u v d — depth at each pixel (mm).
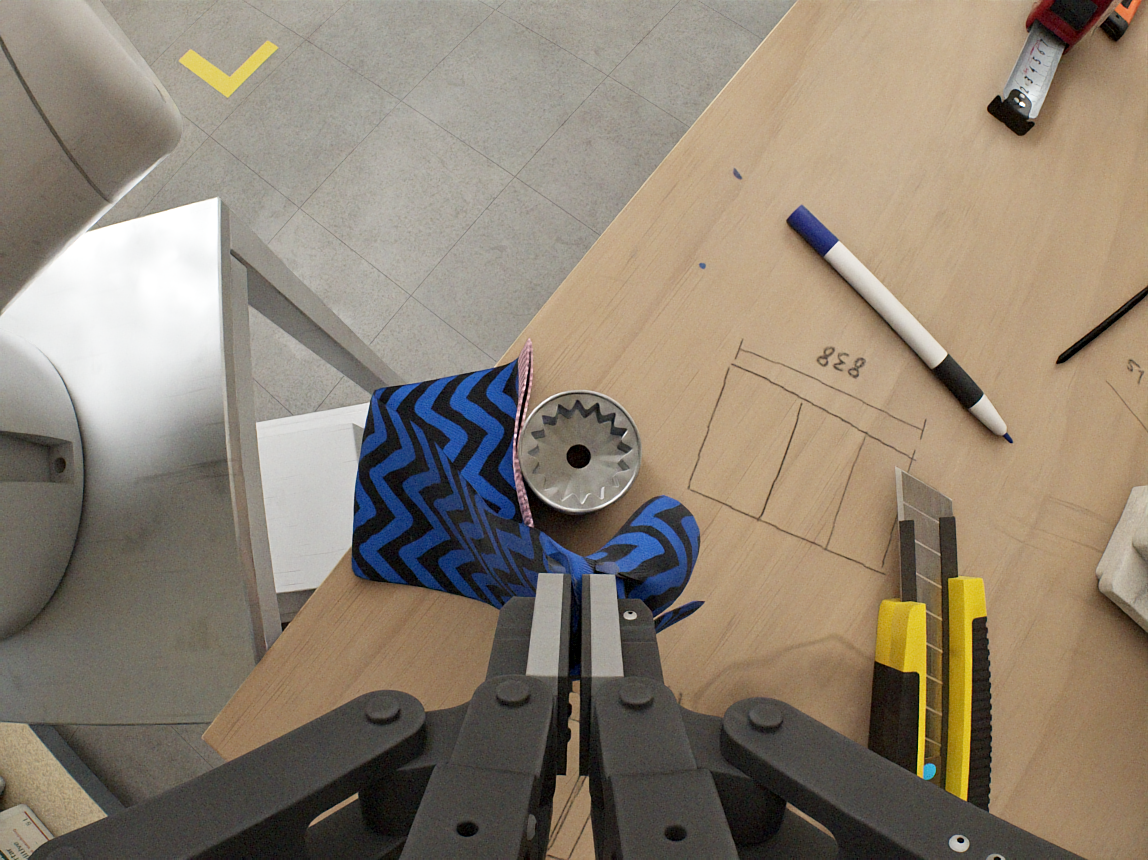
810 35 322
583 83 1350
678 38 1382
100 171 190
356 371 704
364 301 1232
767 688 245
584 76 1355
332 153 1312
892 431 271
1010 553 256
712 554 259
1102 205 299
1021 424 271
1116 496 261
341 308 1229
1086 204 299
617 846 65
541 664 105
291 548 813
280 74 1365
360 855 82
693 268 289
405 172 1299
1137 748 229
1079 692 239
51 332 362
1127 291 287
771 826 85
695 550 180
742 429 271
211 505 337
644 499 264
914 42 322
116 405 350
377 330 1218
